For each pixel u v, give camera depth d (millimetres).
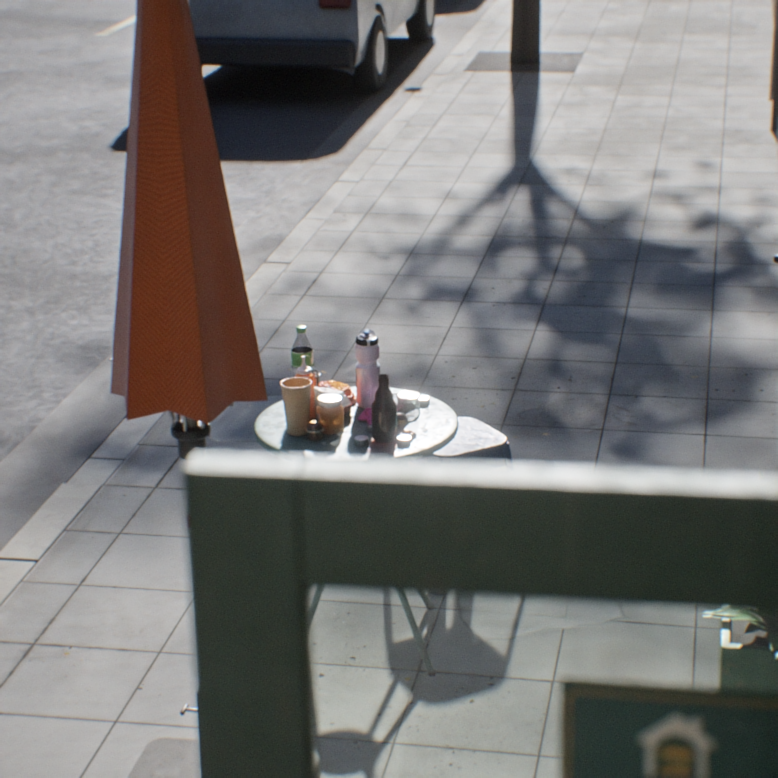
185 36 3884
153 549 6097
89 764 4848
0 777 4803
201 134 3950
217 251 4023
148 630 5551
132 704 5135
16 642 5502
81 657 5402
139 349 4035
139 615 5646
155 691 5200
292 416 5072
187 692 5190
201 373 4019
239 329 4096
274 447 5027
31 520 6338
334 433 5101
